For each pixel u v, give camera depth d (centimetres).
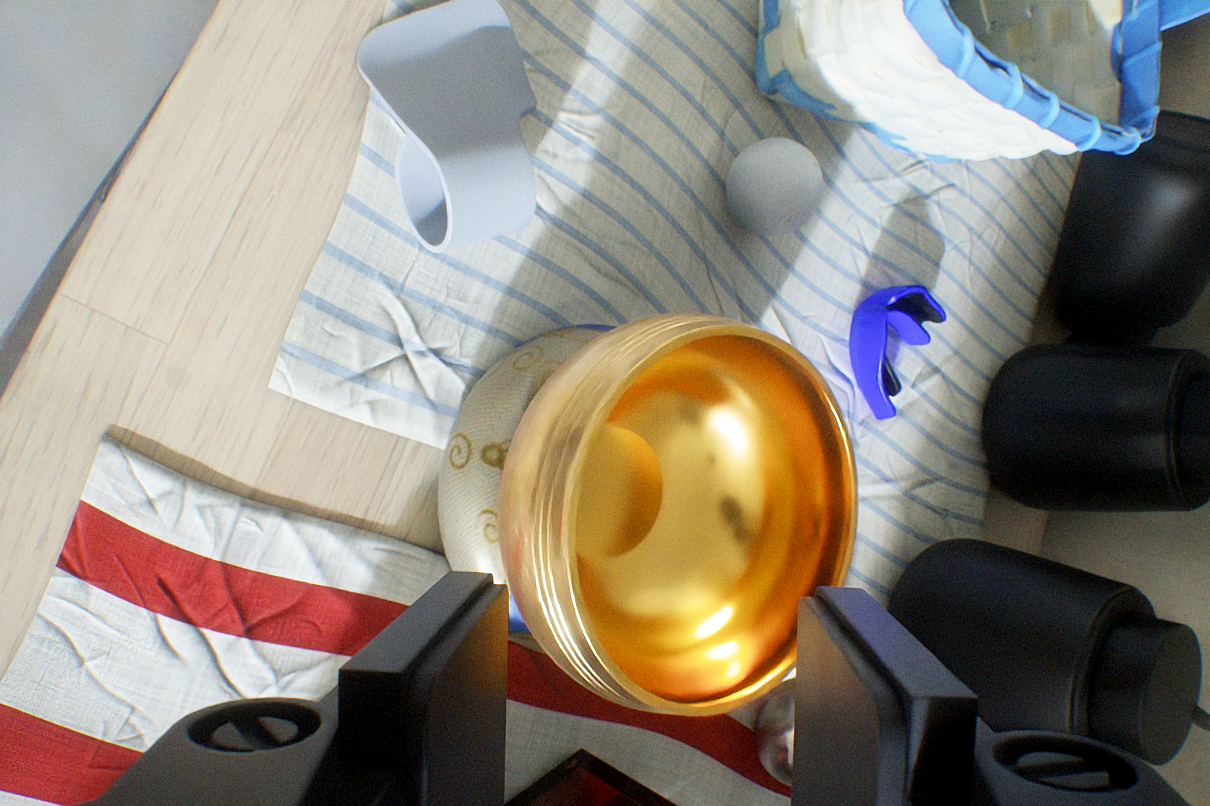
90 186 32.9
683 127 37.4
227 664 26.5
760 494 32.9
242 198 26.9
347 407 28.7
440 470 29.4
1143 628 36.0
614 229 35.3
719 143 38.7
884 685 6.9
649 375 31.2
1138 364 43.9
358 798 6.1
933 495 48.2
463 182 26.8
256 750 5.9
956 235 49.5
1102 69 40.1
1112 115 39.2
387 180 29.5
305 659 27.9
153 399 25.4
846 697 7.6
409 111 27.8
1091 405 44.4
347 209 28.7
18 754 23.1
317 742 5.8
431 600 8.8
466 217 27.3
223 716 6.3
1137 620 36.7
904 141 41.6
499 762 10.0
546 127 33.4
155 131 25.4
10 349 80.7
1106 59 40.0
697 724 37.8
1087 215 49.3
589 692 34.5
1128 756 5.7
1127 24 39.4
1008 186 53.0
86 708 24.1
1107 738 35.9
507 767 32.3
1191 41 62.7
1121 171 46.4
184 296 25.9
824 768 8.4
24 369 23.4
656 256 36.6
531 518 23.6
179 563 25.7
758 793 40.1
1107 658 35.9
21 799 23.1
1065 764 5.8
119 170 75.8
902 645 7.6
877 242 45.3
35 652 23.3
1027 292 54.1
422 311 30.3
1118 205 47.1
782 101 39.0
